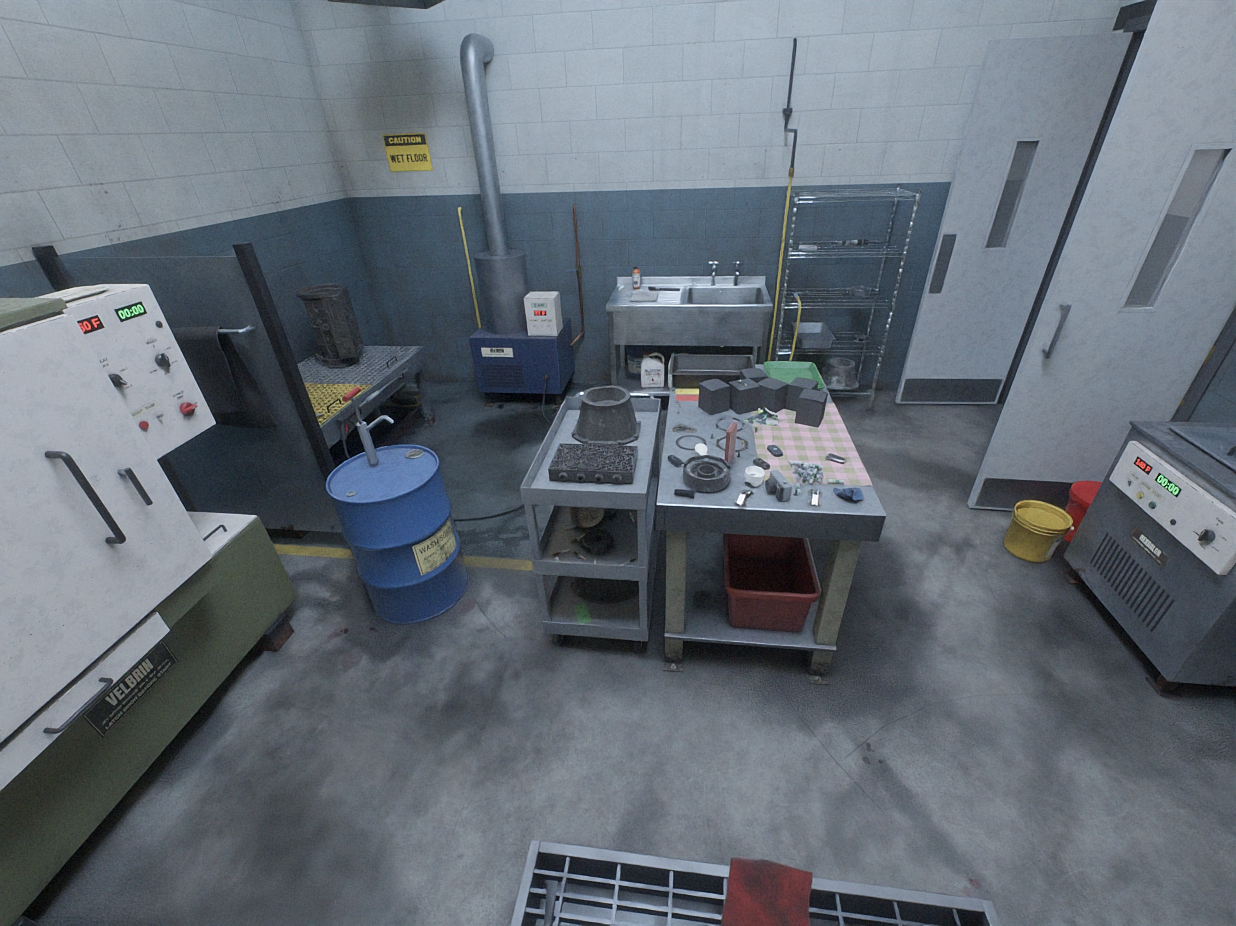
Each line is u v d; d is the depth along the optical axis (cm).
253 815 186.8
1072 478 297.5
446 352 499.6
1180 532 201.1
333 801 189.8
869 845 172.6
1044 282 384.1
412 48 378.0
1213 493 192.2
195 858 176.1
